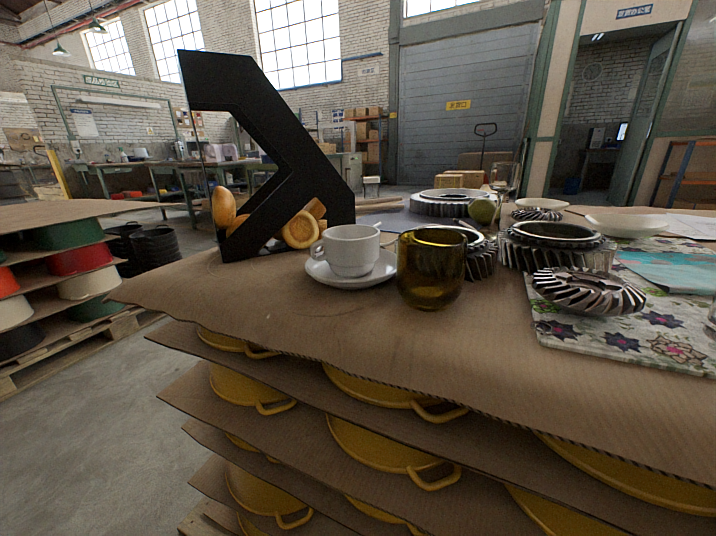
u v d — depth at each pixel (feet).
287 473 1.750
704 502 0.814
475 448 1.035
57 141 16.071
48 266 4.862
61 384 4.454
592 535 1.003
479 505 1.215
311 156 1.734
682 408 0.704
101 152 17.854
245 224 1.701
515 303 1.181
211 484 2.132
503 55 19.158
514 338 0.973
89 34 36.470
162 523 2.721
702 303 1.102
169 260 6.339
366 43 22.700
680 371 0.803
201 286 1.451
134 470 3.191
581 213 2.487
